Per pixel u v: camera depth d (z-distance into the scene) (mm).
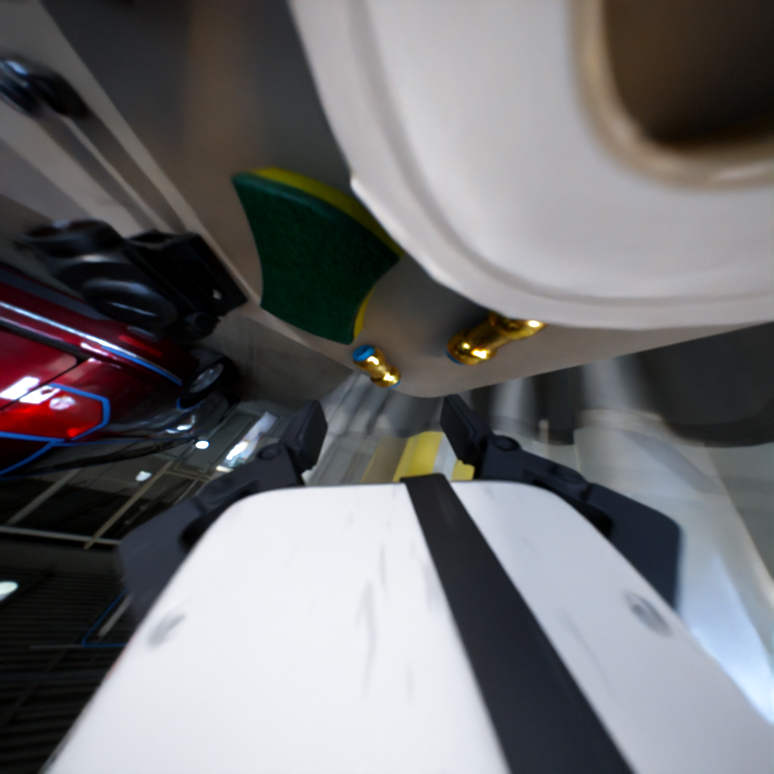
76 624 4052
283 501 58
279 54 62
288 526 51
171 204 116
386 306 139
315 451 107
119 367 1223
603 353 125
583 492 71
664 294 51
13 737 2596
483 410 467
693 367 260
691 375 258
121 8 62
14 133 104
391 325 155
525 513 52
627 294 54
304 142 77
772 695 1470
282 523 52
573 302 60
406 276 115
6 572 4638
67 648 3305
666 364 283
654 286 51
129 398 1297
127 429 1477
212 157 90
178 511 69
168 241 119
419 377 215
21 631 3688
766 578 1713
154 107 80
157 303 115
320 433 118
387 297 132
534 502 55
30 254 1422
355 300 112
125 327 1256
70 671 3348
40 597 4342
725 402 222
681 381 262
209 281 151
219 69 67
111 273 102
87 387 1133
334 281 104
